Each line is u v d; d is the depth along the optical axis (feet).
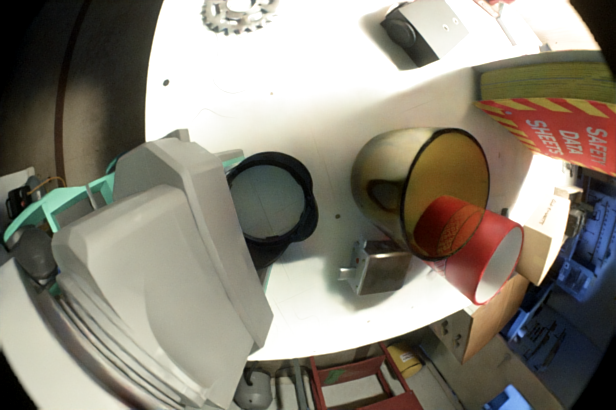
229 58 0.405
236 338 0.229
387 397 4.238
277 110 0.468
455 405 3.052
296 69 0.442
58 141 2.206
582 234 3.144
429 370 4.856
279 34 0.403
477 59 0.483
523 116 0.395
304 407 2.929
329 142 0.512
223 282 0.230
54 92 1.718
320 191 0.546
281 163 0.482
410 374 4.428
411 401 2.971
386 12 0.406
